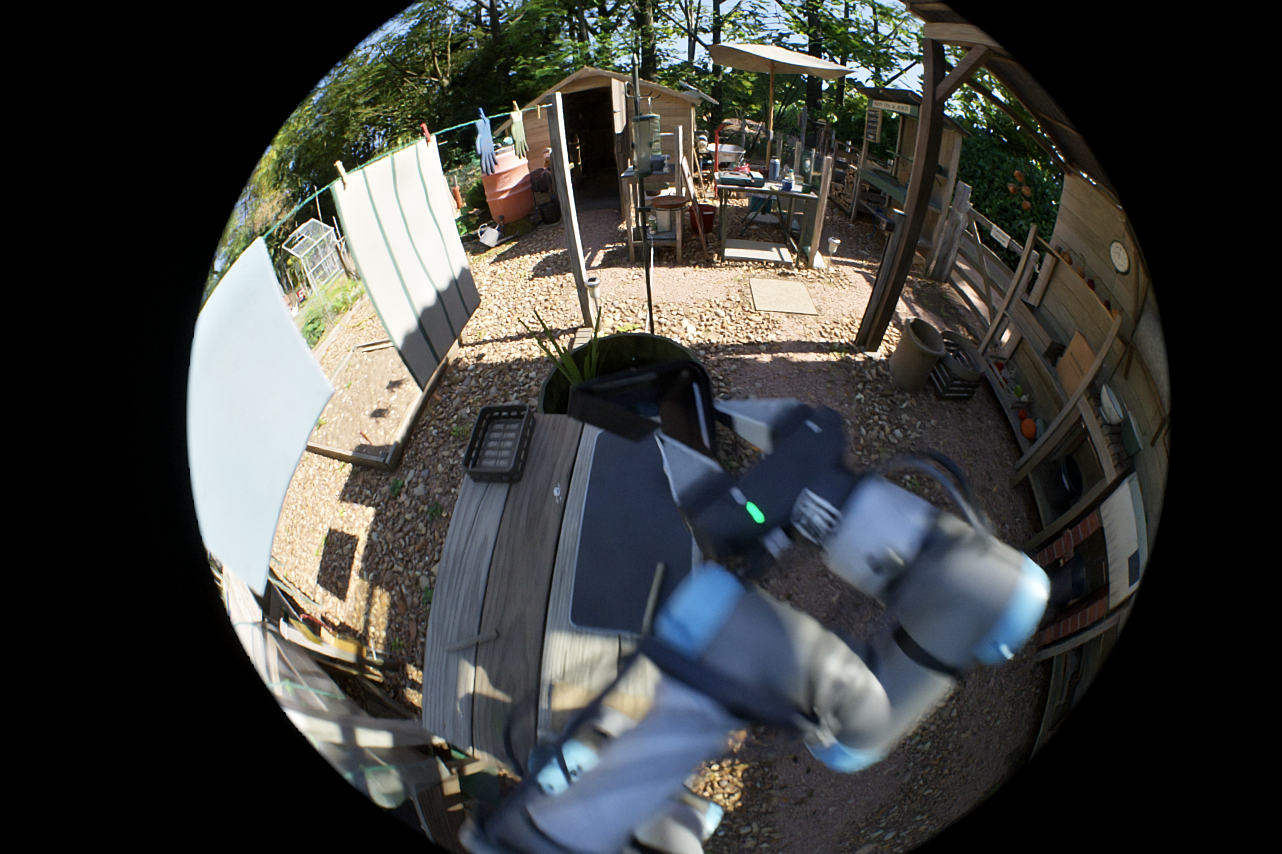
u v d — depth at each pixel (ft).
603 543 1.861
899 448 5.125
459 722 1.042
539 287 8.497
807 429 0.754
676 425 1.156
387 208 1.419
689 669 0.413
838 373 6.164
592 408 0.974
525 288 8.551
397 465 4.966
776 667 0.419
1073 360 2.852
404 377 6.126
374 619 3.104
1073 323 3.097
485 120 2.083
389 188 1.360
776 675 0.412
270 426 0.699
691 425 1.039
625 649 0.450
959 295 8.072
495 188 9.227
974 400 5.700
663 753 0.321
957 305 8.350
